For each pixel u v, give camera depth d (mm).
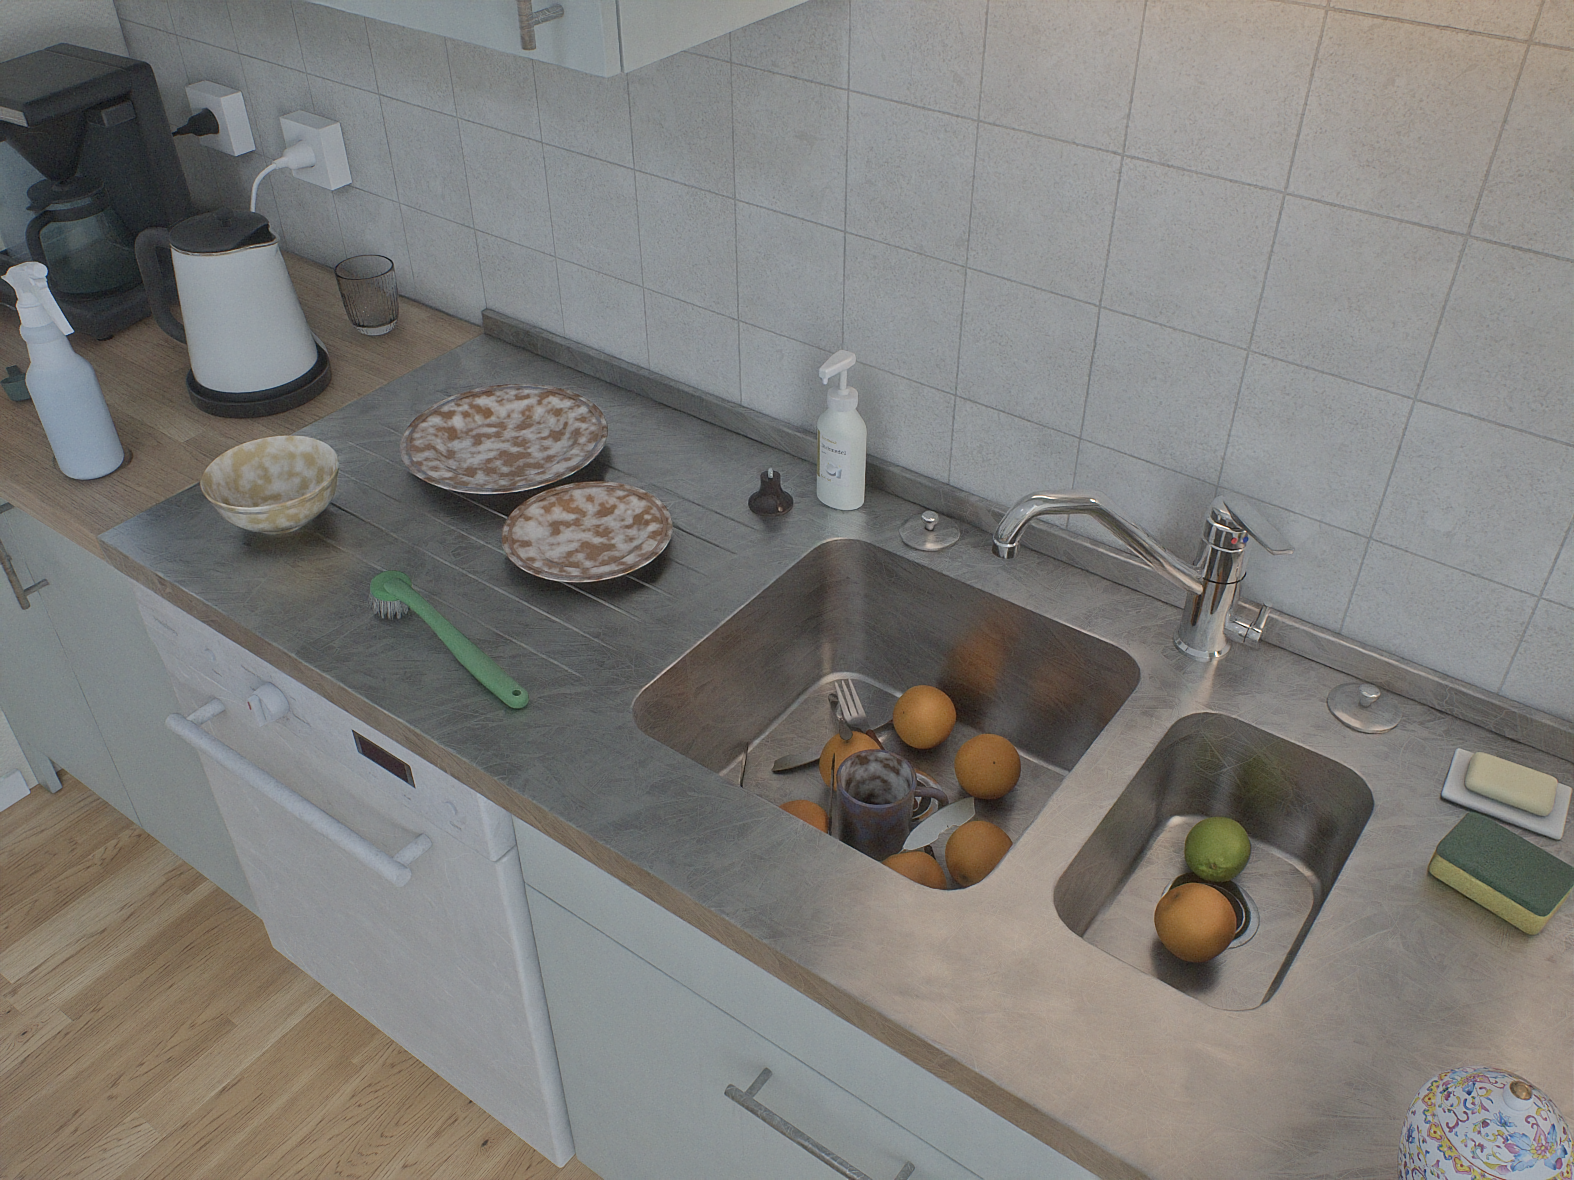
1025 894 1144
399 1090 1997
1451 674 1303
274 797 1503
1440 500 1221
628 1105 1563
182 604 1494
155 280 1750
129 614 1725
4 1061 2037
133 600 1690
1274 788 1319
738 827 1203
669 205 1602
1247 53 1125
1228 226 1210
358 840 1447
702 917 1148
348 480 1634
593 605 1446
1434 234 1109
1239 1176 950
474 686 1348
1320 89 1105
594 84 1575
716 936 1150
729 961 1240
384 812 1494
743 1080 1349
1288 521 1324
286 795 1498
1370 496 1260
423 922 1595
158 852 2353
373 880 1623
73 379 1558
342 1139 1938
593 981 1444
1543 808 1190
